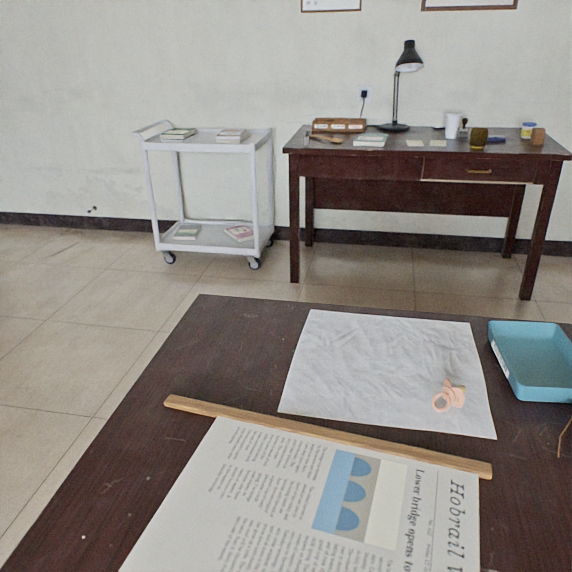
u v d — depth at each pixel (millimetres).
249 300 1135
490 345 959
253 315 1076
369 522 620
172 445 750
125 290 2787
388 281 2812
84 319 2521
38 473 1658
